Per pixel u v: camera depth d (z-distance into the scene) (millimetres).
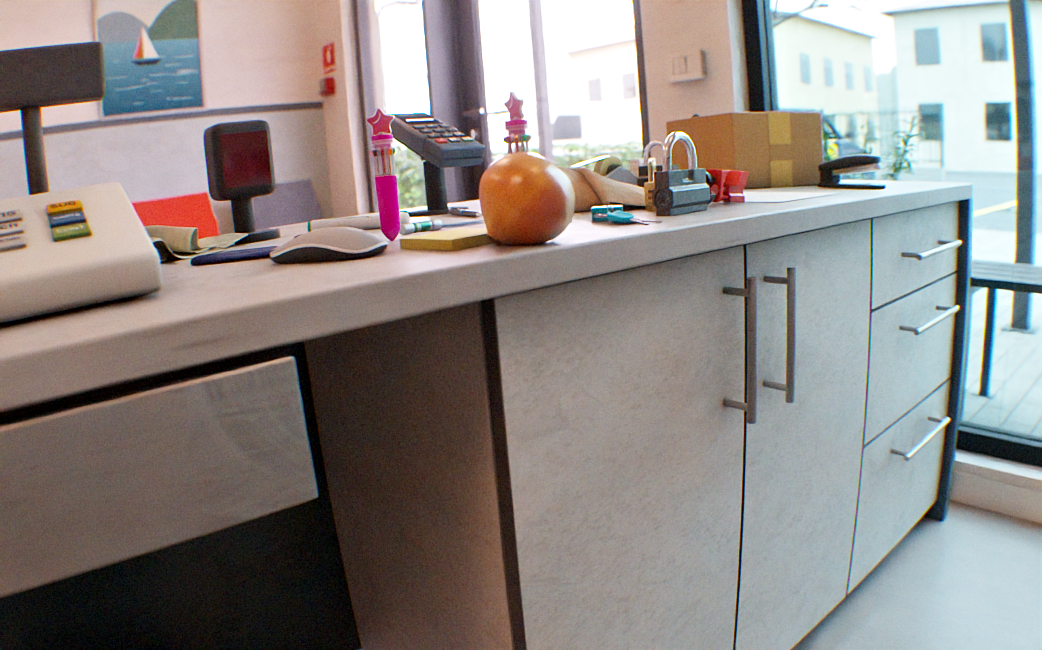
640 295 673
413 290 494
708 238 698
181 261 757
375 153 708
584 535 669
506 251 570
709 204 928
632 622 740
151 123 3057
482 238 626
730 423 802
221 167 881
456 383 630
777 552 930
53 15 2664
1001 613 1067
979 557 1249
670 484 744
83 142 2865
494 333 572
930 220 1157
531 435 608
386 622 903
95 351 363
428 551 749
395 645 899
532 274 560
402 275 489
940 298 1236
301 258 609
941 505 1405
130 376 378
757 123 1225
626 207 915
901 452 1141
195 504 411
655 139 1998
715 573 832
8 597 727
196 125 3200
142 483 388
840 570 1095
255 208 3330
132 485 384
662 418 719
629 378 679
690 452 759
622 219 713
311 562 1008
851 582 1140
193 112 3180
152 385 402
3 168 2645
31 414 355
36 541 348
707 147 1316
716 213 787
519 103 659
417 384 687
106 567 812
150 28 2964
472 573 684
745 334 801
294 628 999
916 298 1147
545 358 607
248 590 946
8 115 2620
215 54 3198
